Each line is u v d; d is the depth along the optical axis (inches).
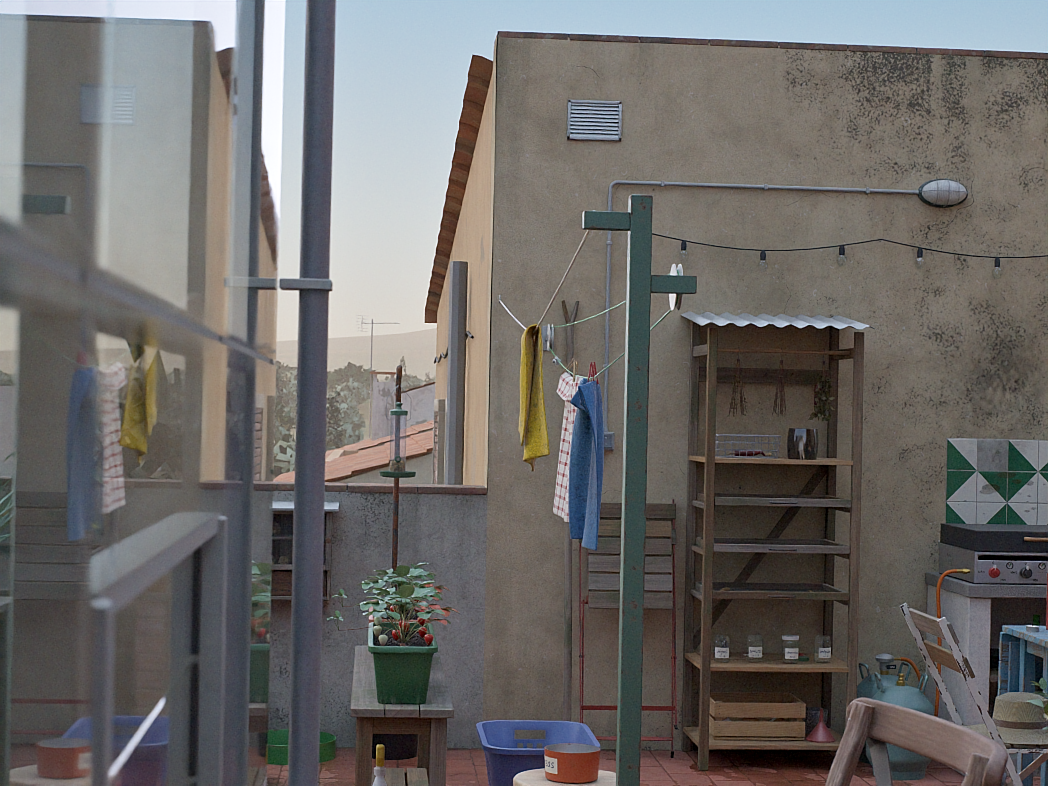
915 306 309.51
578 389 236.26
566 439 272.21
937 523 309.47
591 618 304.97
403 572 232.27
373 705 203.30
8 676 31.96
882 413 308.89
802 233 308.07
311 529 87.01
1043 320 311.16
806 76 308.35
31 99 30.82
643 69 306.22
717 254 306.97
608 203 304.96
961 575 293.53
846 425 308.47
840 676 308.06
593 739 251.91
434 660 240.91
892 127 309.38
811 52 308.40
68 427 30.83
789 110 308.12
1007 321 310.64
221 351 58.39
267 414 86.37
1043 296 311.16
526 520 304.37
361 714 201.03
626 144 305.95
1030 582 287.90
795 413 307.81
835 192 308.54
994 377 310.42
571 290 305.11
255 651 86.26
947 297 309.88
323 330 87.30
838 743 291.89
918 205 309.62
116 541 299.30
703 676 288.57
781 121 307.99
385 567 302.54
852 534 290.52
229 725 300.43
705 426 306.61
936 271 309.77
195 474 58.25
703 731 288.51
